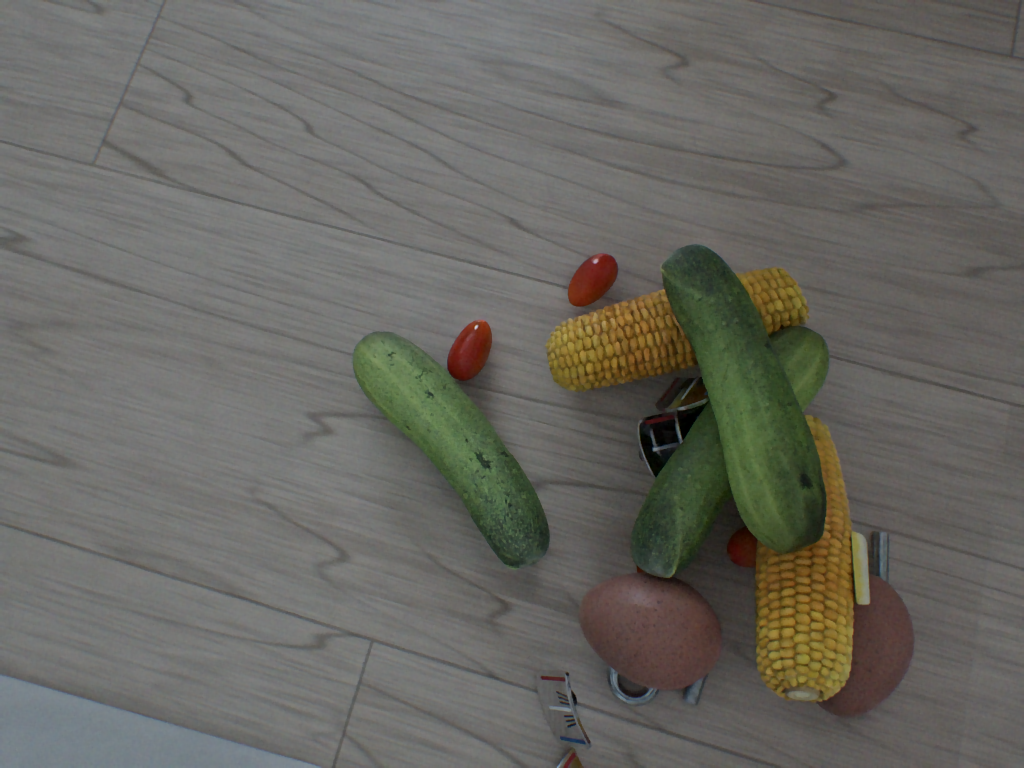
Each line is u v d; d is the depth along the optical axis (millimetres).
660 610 376
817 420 426
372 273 487
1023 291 469
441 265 487
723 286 379
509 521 407
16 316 489
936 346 463
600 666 428
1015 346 461
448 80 517
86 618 445
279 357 477
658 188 493
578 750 419
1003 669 420
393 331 478
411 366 427
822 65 509
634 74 513
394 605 440
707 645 376
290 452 463
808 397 407
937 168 490
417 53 523
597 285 455
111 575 450
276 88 521
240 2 538
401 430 433
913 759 412
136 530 455
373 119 513
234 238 496
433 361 438
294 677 433
